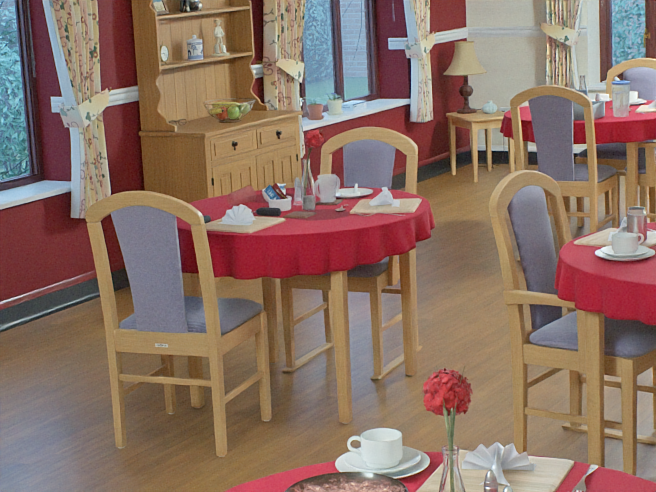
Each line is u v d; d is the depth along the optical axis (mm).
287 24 9191
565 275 4734
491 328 6891
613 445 5262
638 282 4428
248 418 5769
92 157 7655
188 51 8349
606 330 4923
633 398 4806
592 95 8981
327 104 10161
